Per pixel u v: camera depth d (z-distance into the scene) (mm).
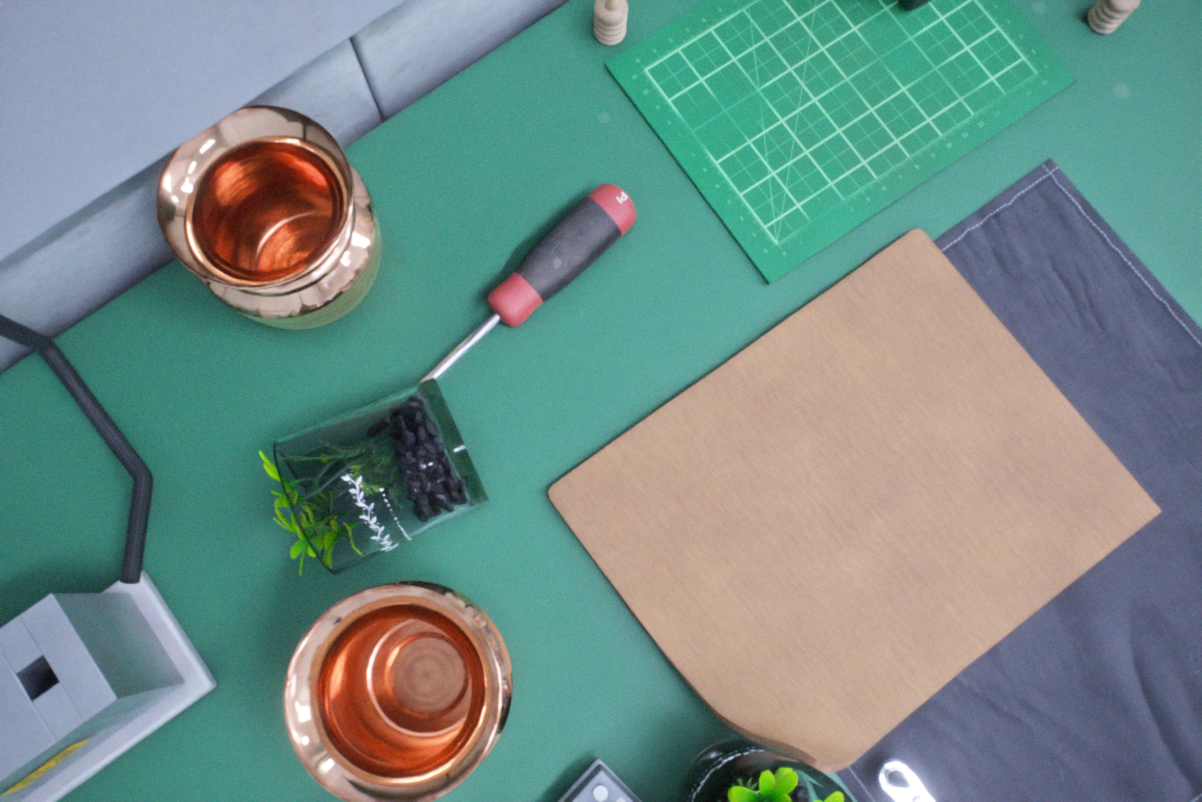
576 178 567
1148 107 576
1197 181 567
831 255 558
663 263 557
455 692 509
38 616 429
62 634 428
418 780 413
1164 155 570
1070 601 519
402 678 510
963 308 546
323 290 484
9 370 544
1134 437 536
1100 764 503
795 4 586
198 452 535
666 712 508
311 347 546
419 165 568
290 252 556
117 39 291
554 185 566
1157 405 540
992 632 511
